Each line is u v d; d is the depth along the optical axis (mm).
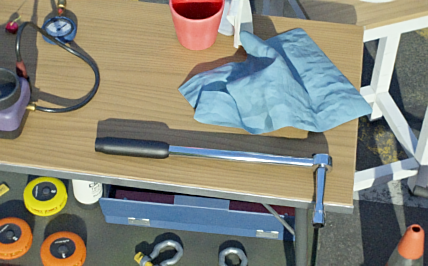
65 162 1793
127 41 1996
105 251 2294
